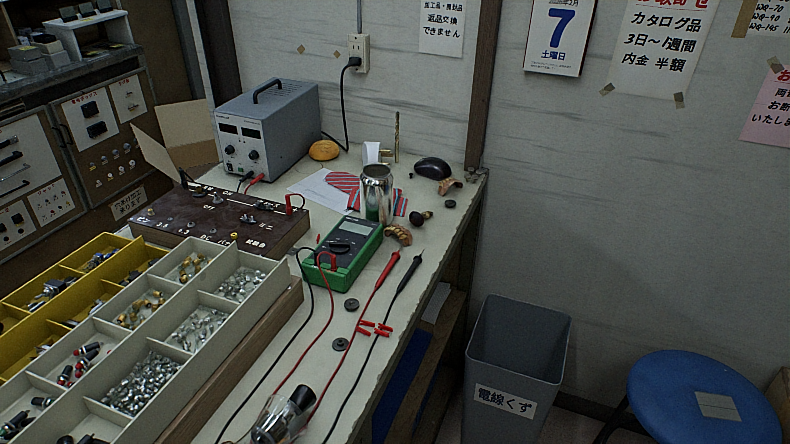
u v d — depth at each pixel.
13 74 1.834
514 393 1.213
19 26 2.090
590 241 1.234
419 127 1.246
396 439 1.050
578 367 1.465
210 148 2.428
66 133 1.922
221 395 0.672
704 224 1.107
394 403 1.116
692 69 0.958
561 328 1.358
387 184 0.952
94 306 0.784
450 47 1.110
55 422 0.560
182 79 2.528
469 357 1.206
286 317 0.797
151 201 2.417
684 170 1.063
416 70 1.171
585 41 0.979
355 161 1.250
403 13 1.112
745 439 1.005
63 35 1.919
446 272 1.426
